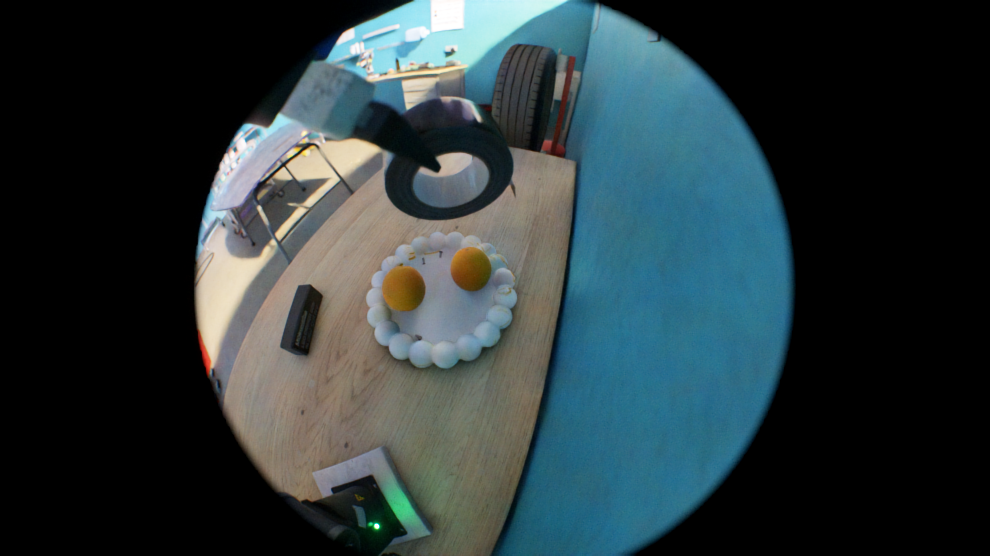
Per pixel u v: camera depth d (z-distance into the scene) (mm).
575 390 197
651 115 146
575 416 174
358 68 2065
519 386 288
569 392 211
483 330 288
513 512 207
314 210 1689
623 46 224
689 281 86
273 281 1252
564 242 438
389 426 248
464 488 213
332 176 2022
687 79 75
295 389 254
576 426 163
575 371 216
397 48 1813
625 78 227
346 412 250
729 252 61
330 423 238
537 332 332
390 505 179
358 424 244
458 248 386
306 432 223
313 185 1945
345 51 1741
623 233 188
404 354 272
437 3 1189
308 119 61
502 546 168
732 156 55
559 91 1705
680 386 73
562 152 1572
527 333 330
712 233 73
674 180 110
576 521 90
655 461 66
